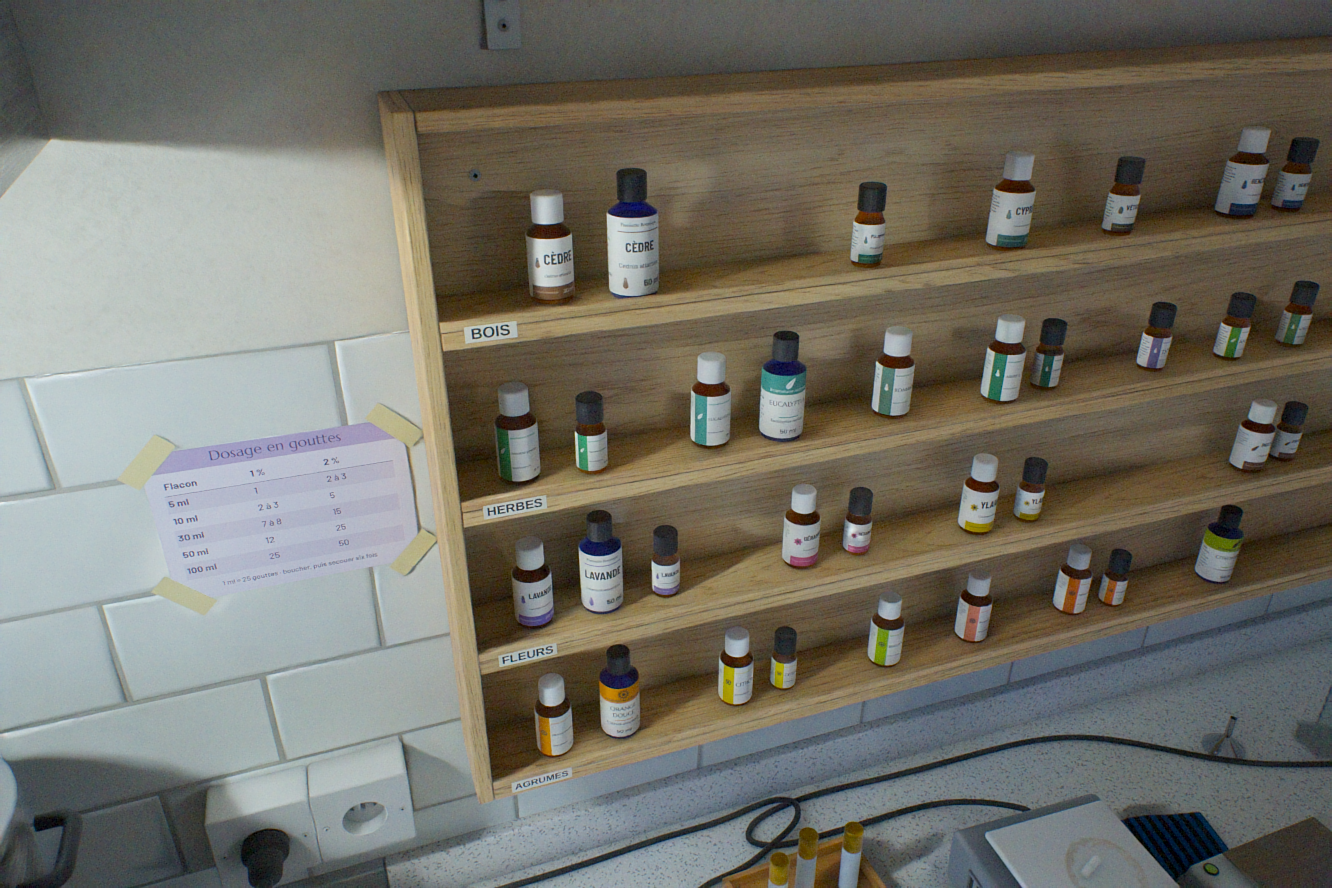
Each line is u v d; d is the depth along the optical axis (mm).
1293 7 925
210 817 867
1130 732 1237
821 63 793
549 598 861
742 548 975
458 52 699
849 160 827
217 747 882
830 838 1096
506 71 716
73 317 692
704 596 908
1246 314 989
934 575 1085
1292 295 1027
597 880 1049
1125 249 868
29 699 802
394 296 760
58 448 724
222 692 860
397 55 687
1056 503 1050
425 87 702
